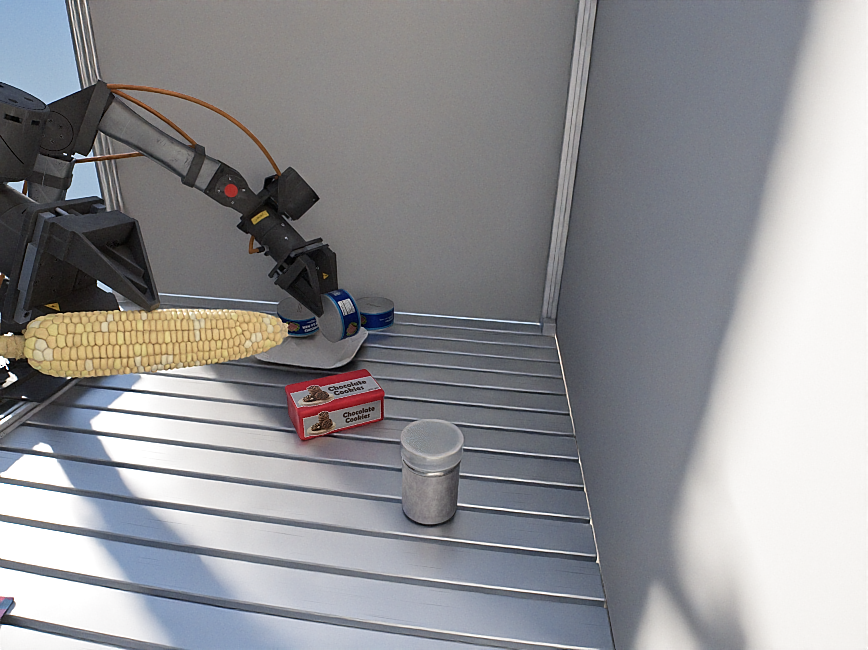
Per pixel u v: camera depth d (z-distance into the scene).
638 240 0.520
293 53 0.973
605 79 0.748
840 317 0.209
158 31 0.985
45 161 0.735
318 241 0.948
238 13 0.956
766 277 0.271
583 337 0.773
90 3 0.978
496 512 0.638
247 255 1.149
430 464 0.569
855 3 0.209
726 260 0.320
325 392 0.767
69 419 0.765
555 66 0.929
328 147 1.035
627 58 0.619
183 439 0.734
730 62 0.331
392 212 1.072
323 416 0.741
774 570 0.239
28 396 0.767
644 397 0.462
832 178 0.220
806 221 0.238
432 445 0.639
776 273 0.261
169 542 0.571
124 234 0.430
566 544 0.588
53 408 0.788
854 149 0.207
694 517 0.334
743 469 0.278
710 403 0.327
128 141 0.772
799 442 0.230
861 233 0.200
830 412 0.211
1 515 0.592
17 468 0.664
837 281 0.213
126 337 0.367
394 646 0.473
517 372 0.937
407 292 1.138
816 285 0.227
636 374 0.492
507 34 0.918
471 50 0.935
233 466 0.688
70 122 0.726
